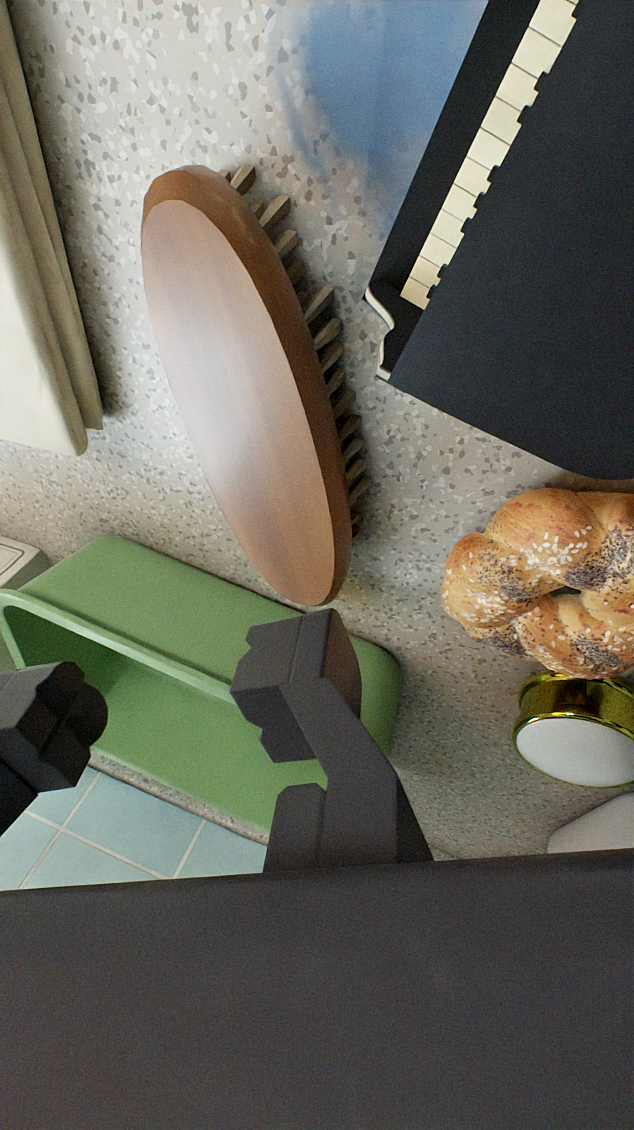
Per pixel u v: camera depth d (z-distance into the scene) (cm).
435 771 37.1
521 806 36.1
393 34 13.6
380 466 22.3
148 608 28.0
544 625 21.6
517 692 28.6
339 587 22.8
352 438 21.6
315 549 21.1
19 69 17.0
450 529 23.2
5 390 22.9
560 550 18.6
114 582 28.8
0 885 41.2
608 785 25.6
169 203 14.4
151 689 39.9
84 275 21.3
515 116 10.9
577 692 24.9
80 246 20.6
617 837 29.2
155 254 15.5
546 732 24.9
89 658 37.9
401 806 5.9
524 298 9.6
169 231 14.9
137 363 23.3
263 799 36.7
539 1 10.0
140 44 15.7
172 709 39.3
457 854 44.8
